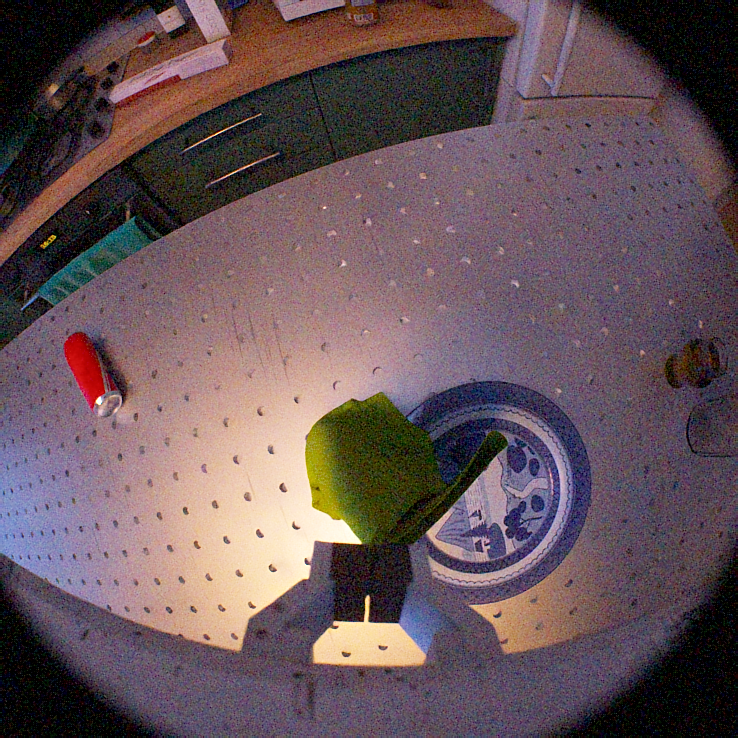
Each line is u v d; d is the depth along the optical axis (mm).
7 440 553
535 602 398
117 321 550
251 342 509
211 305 528
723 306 424
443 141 535
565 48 508
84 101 658
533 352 461
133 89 591
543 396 427
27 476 529
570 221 486
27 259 708
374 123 866
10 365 585
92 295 571
